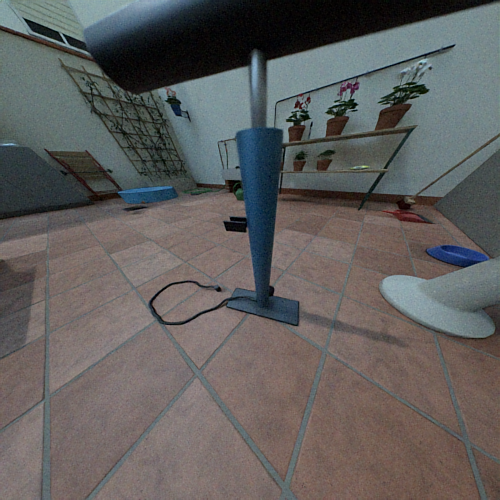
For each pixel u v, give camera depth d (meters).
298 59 1.201
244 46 0.066
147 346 0.369
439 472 0.206
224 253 0.750
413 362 0.319
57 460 0.226
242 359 0.336
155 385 0.301
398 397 0.273
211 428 0.248
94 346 0.373
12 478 0.214
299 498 0.193
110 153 2.165
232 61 0.073
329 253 0.713
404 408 0.260
